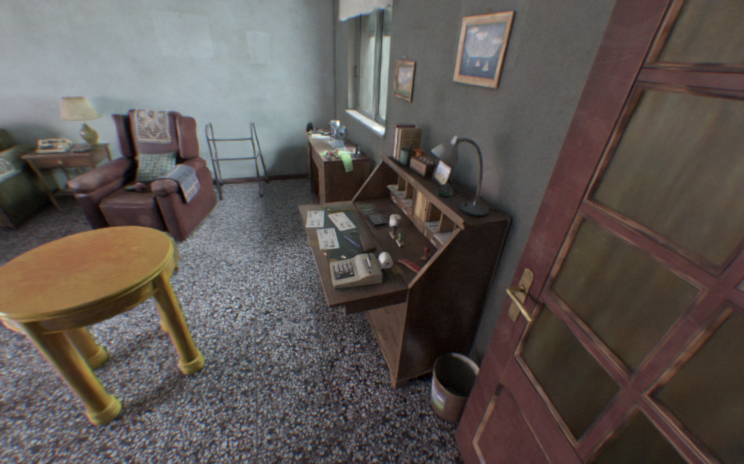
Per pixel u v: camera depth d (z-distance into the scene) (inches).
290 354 73.63
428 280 52.29
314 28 140.49
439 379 66.67
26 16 109.86
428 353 64.28
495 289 58.54
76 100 117.90
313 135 140.70
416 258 59.44
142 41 123.41
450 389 67.70
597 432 27.16
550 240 31.61
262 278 97.28
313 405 63.34
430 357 65.37
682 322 20.27
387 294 50.75
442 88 66.33
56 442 55.33
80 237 60.74
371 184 79.87
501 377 41.53
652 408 22.41
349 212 75.03
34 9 109.65
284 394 65.05
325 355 73.86
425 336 60.67
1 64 113.79
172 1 120.41
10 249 103.93
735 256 17.51
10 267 51.96
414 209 70.12
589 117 26.40
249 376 68.21
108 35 119.29
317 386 66.96
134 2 117.08
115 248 58.12
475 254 52.92
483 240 51.75
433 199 55.09
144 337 75.80
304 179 172.97
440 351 65.48
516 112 48.04
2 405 60.37
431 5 66.09
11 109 120.82
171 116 115.03
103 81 125.65
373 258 55.01
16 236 110.74
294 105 154.23
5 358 69.10
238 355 72.69
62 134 129.89
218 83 139.00
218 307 85.64
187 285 92.79
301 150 166.89
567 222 29.29
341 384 67.63
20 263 52.99
